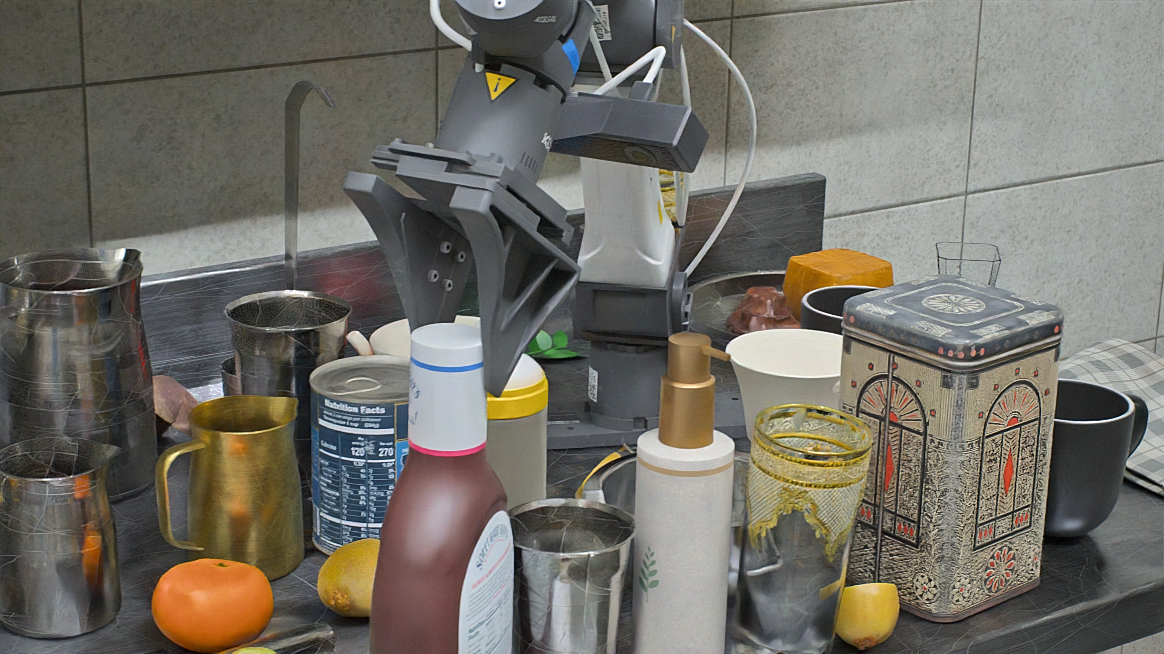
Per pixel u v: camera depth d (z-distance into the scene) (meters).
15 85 1.595
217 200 1.711
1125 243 2.319
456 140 1.118
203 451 1.382
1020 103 2.174
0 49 1.581
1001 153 2.178
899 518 1.374
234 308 1.528
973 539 1.362
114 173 1.657
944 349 1.317
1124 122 2.266
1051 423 1.387
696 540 1.247
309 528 1.486
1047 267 2.262
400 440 1.409
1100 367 1.673
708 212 1.956
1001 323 1.340
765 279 2.003
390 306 1.797
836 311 1.720
